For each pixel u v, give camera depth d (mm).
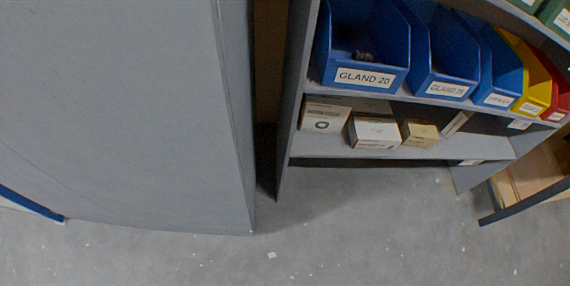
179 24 135
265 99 1027
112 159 309
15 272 705
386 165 1076
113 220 751
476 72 353
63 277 747
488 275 777
